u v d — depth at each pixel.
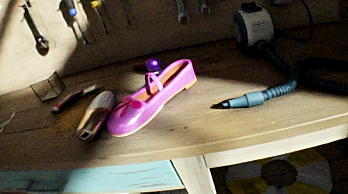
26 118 0.548
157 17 0.688
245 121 0.325
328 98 0.314
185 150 0.312
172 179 0.385
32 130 0.472
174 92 0.443
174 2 0.656
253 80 0.430
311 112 0.298
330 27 0.619
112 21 0.694
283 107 0.329
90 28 0.707
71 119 0.470
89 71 0.787
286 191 0.740
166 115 0.395
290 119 0.299
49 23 0.687
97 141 0.371
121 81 0.605
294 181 0.786
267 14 0.472
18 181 0.430
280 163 0.894
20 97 0.753
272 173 0.860
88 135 0.361
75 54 0.768
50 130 0.450
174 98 0.444
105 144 0.358
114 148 0.343
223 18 0.687
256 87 0.404
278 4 0.646
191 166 0.364
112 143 0.357
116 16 0.683
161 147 0.320
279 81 0.401
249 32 0.485
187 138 0.324
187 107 0.402
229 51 0.612
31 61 0.781
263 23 0.470
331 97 0.313
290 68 0.397
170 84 0.428
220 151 0.314
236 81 0.444
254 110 0.343
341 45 0.477
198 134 0.327
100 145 0.359
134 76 0.614
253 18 0.475
